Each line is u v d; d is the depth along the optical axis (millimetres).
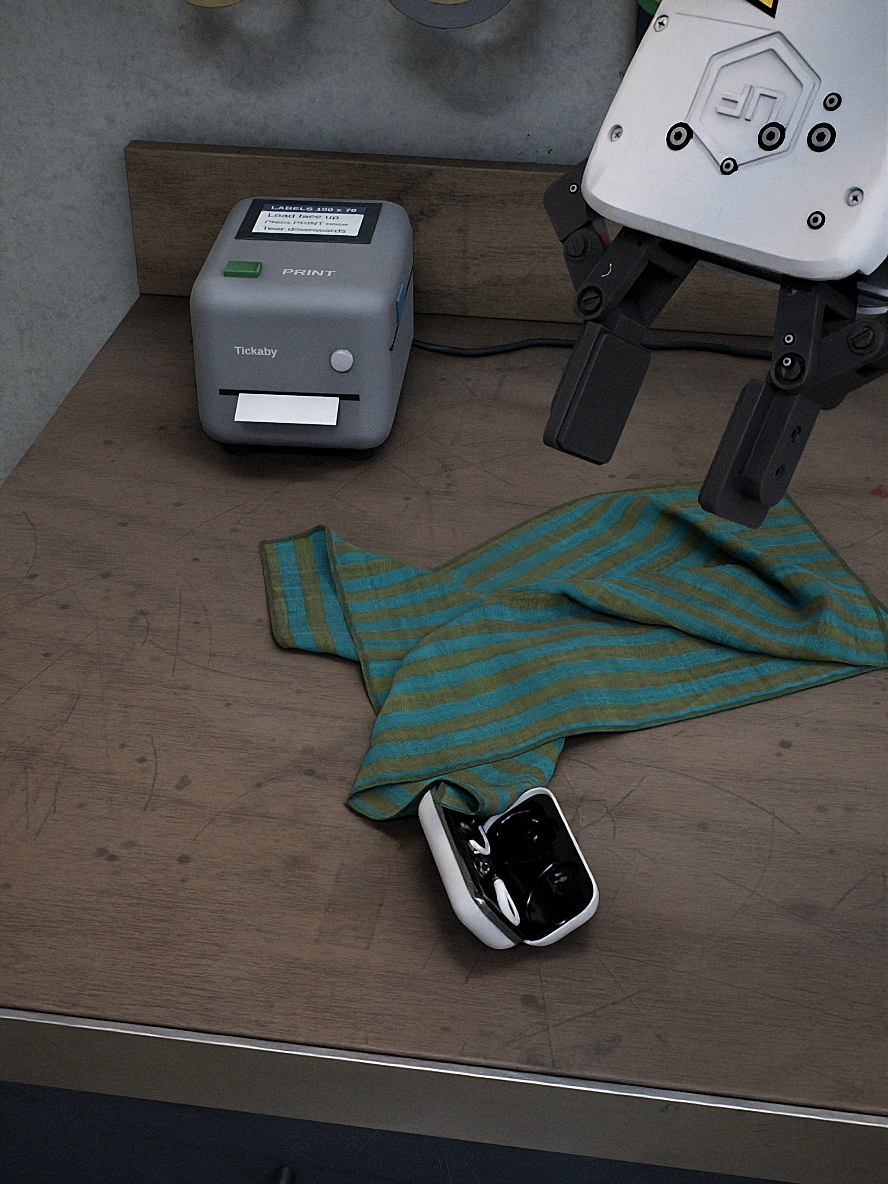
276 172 1302
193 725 920
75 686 948
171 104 1319
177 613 1007
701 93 501
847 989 765
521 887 805
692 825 855
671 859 835
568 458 1160
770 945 788
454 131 1296
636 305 545
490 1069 730
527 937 783
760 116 490
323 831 851
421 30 1258
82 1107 797
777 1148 723
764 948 786
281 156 1296
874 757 899
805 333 488
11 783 880
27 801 869
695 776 886
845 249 470
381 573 1029
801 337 489
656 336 1316
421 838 847
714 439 1182
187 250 1349
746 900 812
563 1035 743
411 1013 753
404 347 1187
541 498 1116
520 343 1294
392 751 891
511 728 911
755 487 498
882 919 801
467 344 1304
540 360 1282
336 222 1158
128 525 1087
